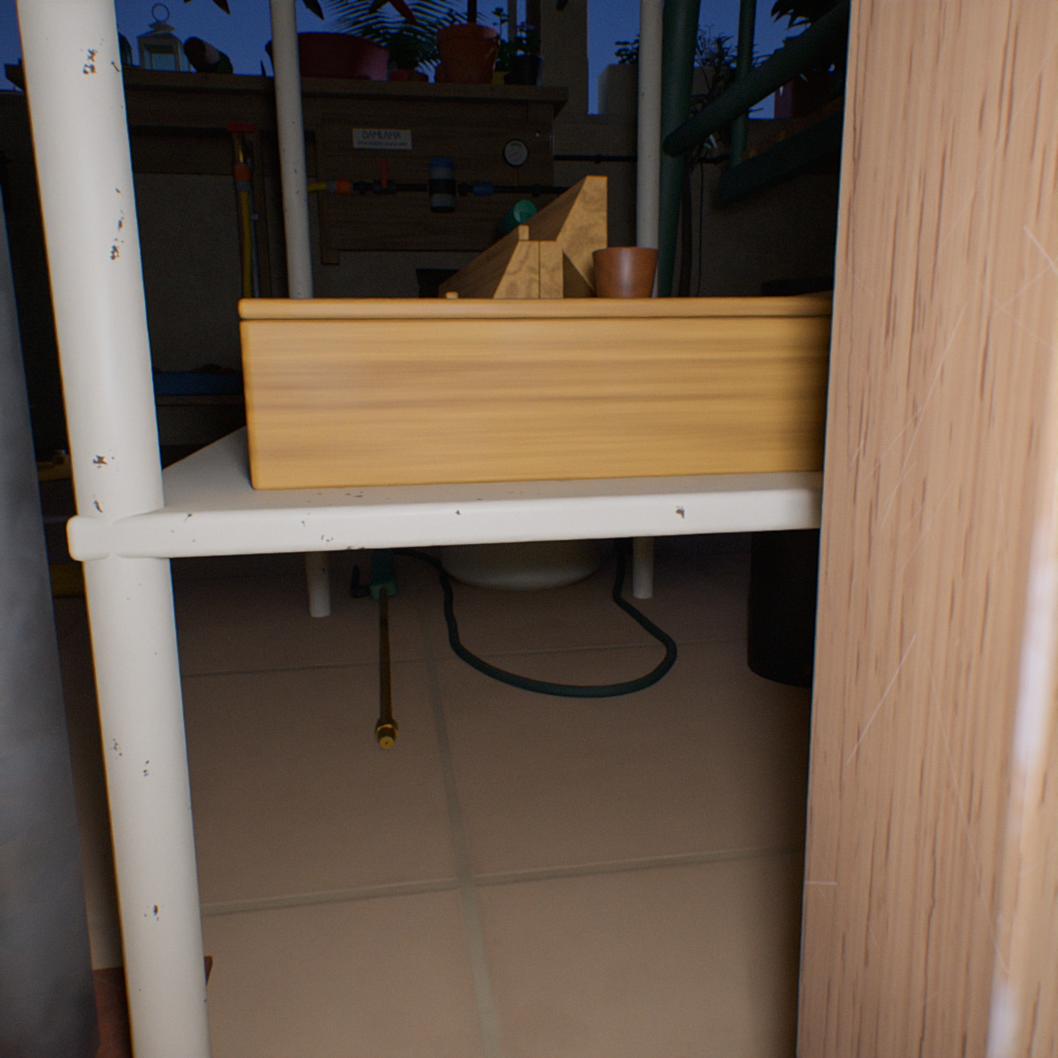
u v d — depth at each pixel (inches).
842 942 6.62
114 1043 13.14
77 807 20.36
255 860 18.11
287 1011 13.97
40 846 11.69
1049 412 4.35
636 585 36.79
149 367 9.26
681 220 107.83
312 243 101.69
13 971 11.72
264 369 10.40
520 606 35.85
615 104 104.69
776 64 26.48
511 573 37.56
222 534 9.29
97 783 21.48
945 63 5.02
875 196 5.75
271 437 10.56
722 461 11.51
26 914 11.67
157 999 10.15
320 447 10.67
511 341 10.79
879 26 5.65
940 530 5.22
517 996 14.21
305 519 9.40
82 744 23.65
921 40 5.23
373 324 10.50
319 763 22.32
